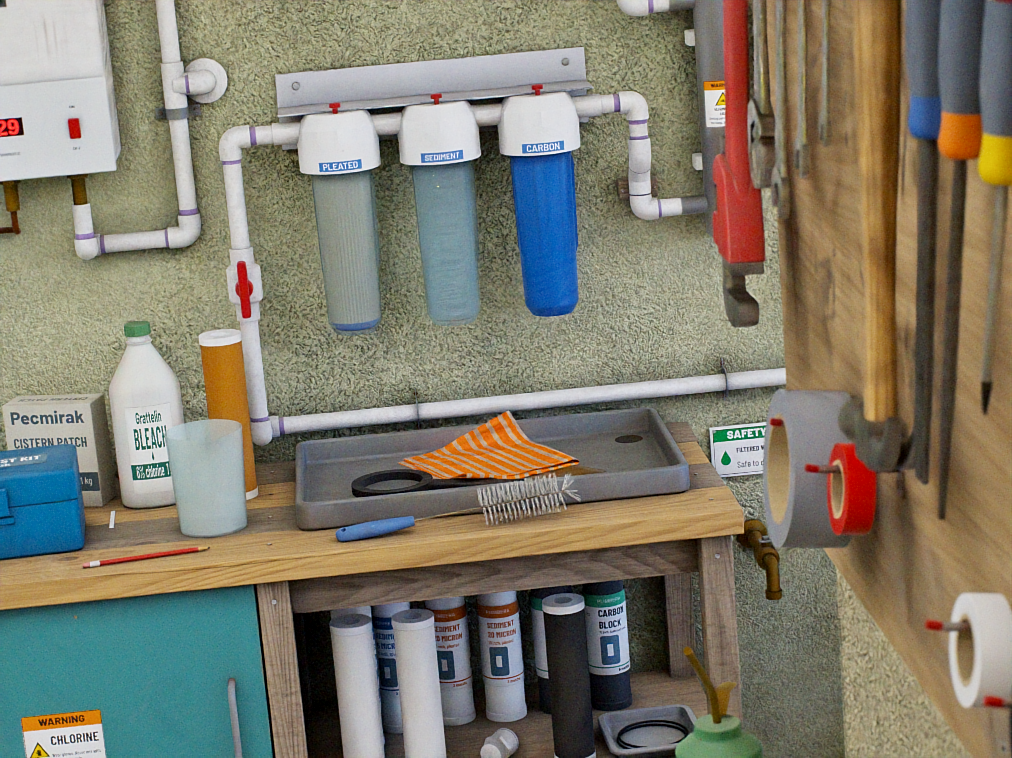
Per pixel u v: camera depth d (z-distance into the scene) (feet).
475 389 12.251
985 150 3.766
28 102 11.203
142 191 11.880
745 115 6.171
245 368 11.841
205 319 12.059
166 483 11.529
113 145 11.292
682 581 12.390
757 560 12.110
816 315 6.095
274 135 11.544
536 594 12.024
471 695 12.143
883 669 6.330
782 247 6.472
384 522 10.791
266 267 12.021
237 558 10.675
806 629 12.712
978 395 4.587
